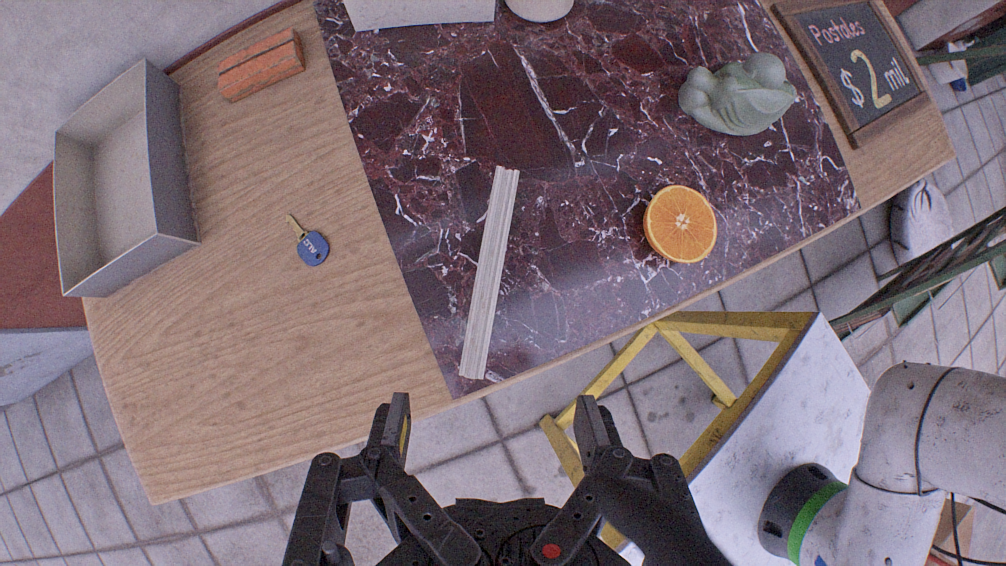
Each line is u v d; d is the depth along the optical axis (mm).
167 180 334
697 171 411
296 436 379
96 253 358
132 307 371
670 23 418
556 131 404
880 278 1338
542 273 397
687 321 934
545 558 111
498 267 300
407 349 390
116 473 1148
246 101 388
